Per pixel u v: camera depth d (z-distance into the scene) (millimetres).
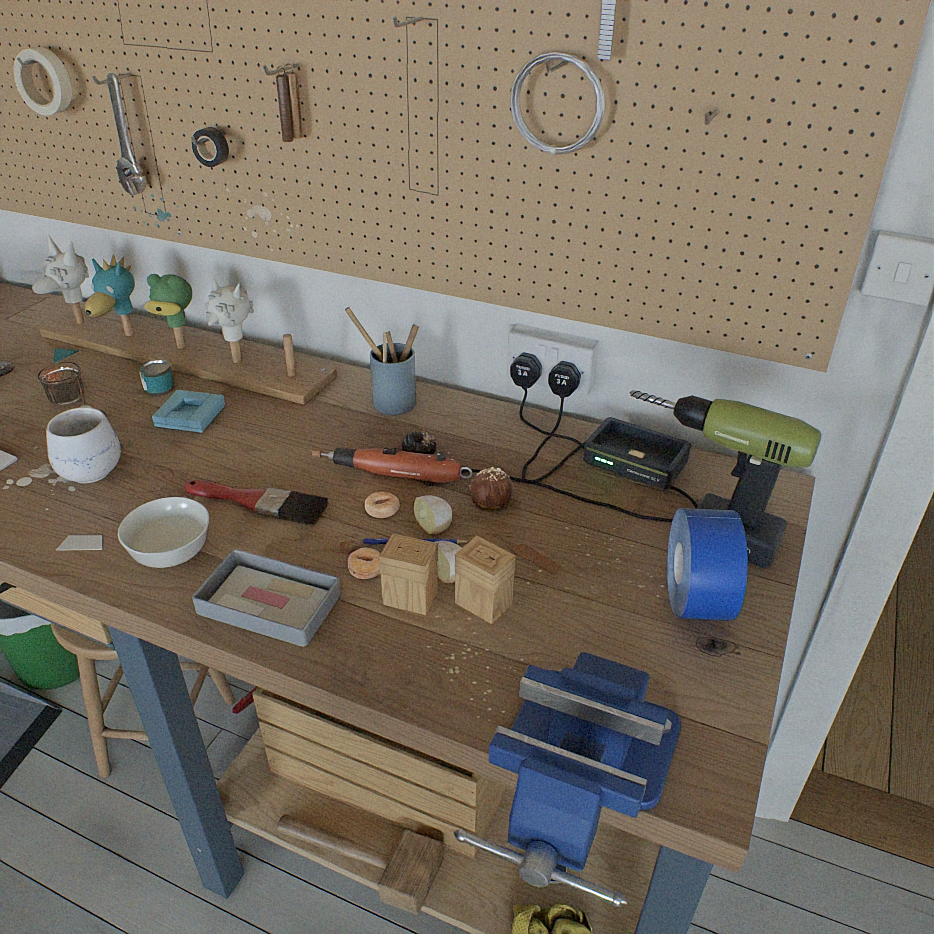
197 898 1644
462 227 1323
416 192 1322
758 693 963
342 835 1528
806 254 1130
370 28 1206
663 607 1073
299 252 1481
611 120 1140
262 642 1018
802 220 1108
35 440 1361
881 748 1944
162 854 1717
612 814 863
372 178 1340
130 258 1695
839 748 1945
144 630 1061
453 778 1372
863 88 995
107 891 1649
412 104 1244
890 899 1650
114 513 1213
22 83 1458
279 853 1725
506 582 1033
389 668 988
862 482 1304
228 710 2017
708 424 1074
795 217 1110
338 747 1472
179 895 1648
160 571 1116
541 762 744
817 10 970
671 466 1251
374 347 1399
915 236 1077
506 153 1227
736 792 858
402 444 1337
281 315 1612
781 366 1257
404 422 1416
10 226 1793
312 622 1013
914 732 1980
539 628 1042
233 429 1393
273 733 1543
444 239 1348
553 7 1089
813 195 1085
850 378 1223
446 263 1371
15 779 1850
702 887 956
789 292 1168
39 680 2026
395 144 1291
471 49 1164
